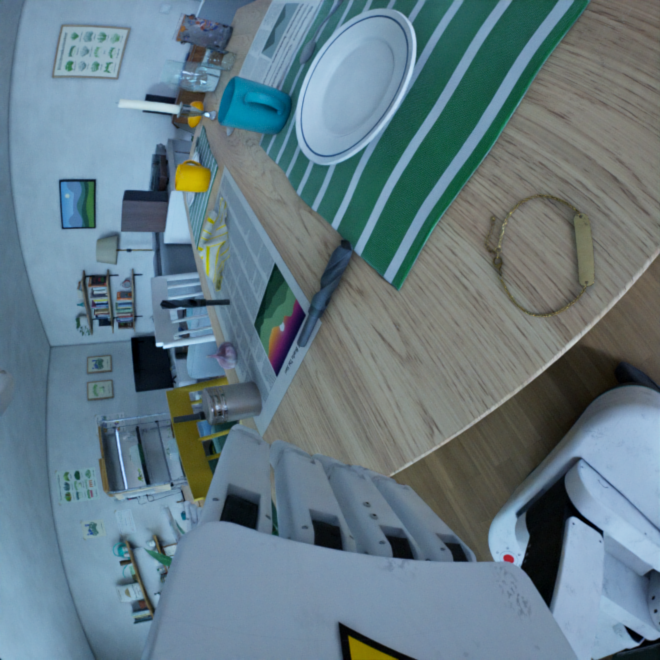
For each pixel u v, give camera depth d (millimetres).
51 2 734
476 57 159
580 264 136
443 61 182
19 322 2222
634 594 242
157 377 3756
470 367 207
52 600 1201
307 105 320
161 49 1658
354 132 262
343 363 328
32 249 2303
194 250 941
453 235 210
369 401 298
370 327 291
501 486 857
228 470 66
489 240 187
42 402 2712
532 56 124
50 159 1815
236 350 615
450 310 218
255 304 514
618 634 207
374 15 207
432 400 236
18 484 1551
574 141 125
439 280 224
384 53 224
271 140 439
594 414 391
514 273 174
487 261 190
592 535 285
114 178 2378
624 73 82
